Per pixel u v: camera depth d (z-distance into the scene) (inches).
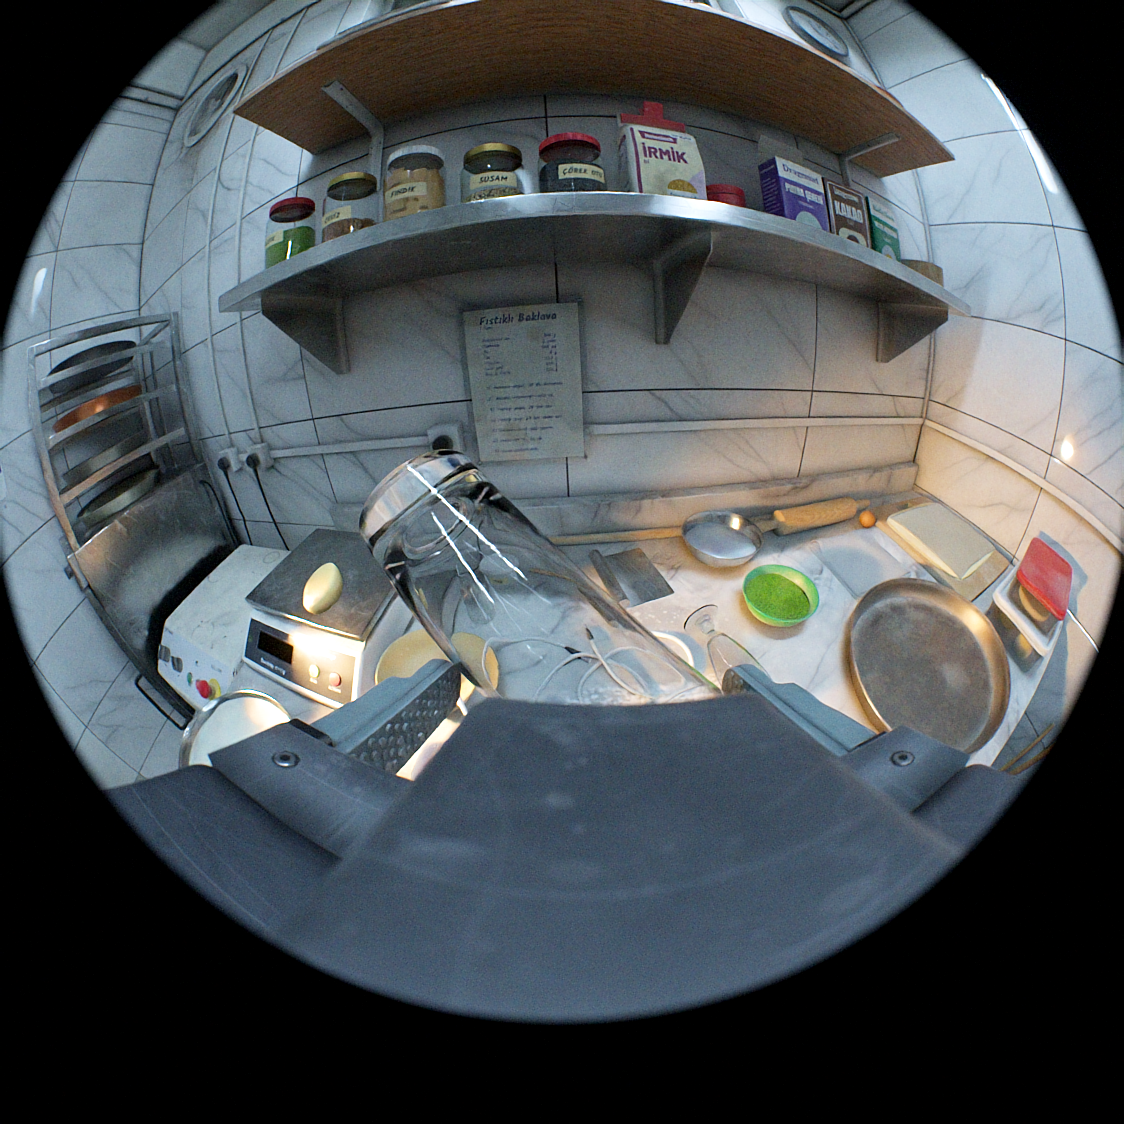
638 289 22.39
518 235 14.34
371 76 9.19
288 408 24.95
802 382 24.80
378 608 15.37
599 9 6.15
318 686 11.86
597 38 8.98
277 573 16.98
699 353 24.12
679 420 25.95
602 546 27.03
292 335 16.93
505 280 22.06
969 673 5.90
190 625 14.34
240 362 22.85
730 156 17.59
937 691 6.78
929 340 22.10
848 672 11.56
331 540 21.36
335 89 8.76
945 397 21.48
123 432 17.78
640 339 23.78
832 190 13.50
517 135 17.45
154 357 20.73
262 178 15.67
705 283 22.07
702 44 7.98
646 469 27.66
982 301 12.15
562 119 16.89
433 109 15.48
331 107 10.69
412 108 14.57
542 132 17.40
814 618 16.18
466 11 5.58
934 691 6.94
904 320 18.67
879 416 25.87
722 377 24.80
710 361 24.34
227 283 19.52
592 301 22.75
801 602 16.64
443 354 23.95
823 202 14.02
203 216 15.42
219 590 19.72
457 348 23.82
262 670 11.86
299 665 12.44
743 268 20.51
